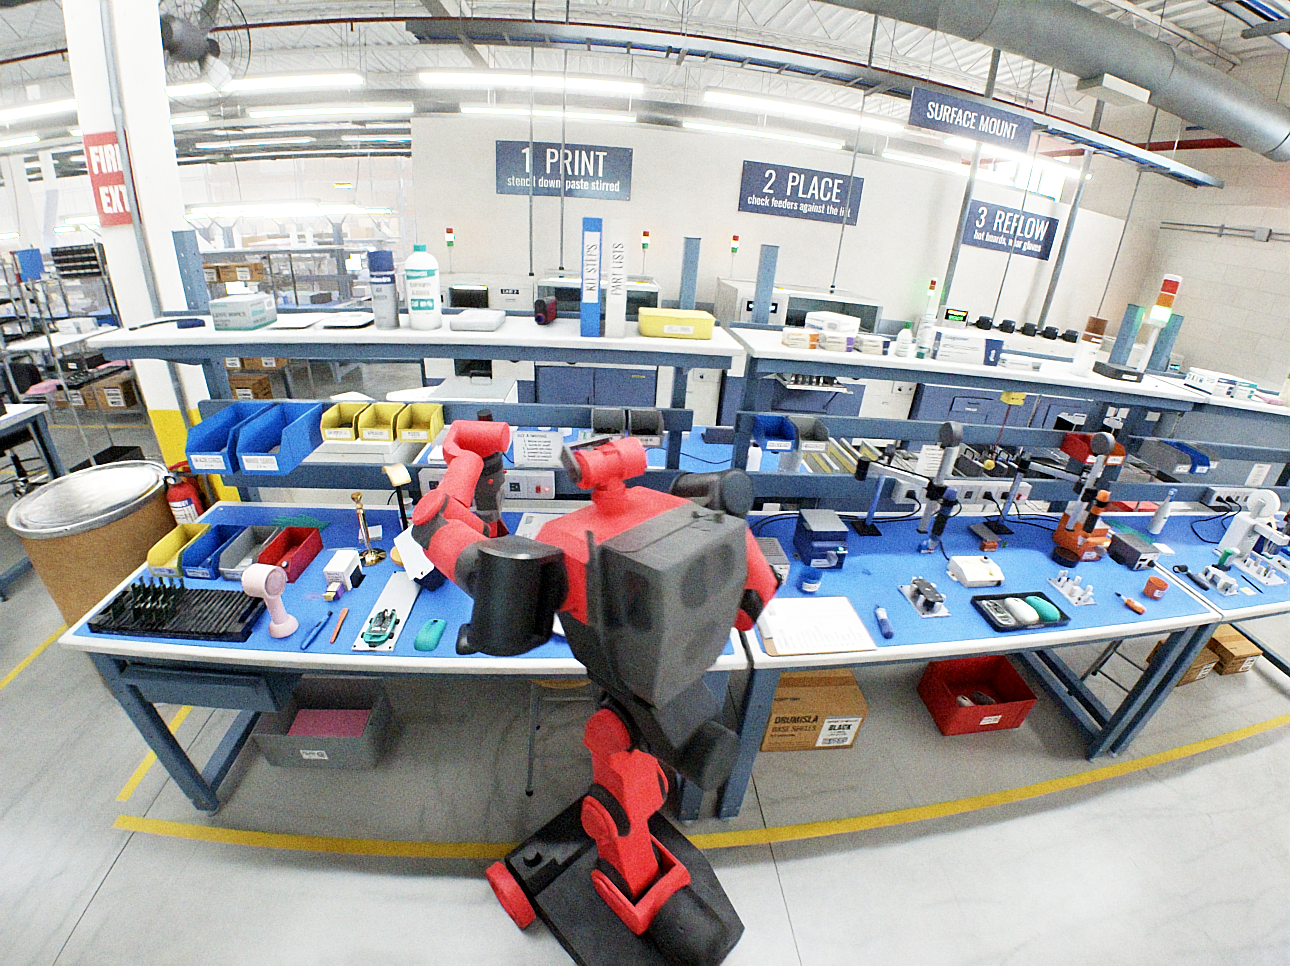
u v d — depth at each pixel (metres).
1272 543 1.725
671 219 4.506
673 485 1.013
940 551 1.786
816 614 1.431
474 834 1.575
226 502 1.685
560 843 1.418
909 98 3.802
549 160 4.155
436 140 3.974
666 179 4.343
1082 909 1.390
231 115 5.831
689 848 1.456
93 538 1.459
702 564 0.719
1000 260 4.961
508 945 1.288
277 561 1.413
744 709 1.421
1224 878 1.414
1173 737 2.020
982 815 1.728
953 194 4.613
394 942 1.246
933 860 1.579
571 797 1.737
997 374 1.451
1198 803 1.704
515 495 1.733
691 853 1.443
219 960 1.096
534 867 1.328
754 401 1.752
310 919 1.253
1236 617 1.527
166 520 1.725
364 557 1.469
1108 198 5.573
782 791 1.816
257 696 1.184
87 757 1.515
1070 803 1.755
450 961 1.227
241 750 1.697
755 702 1.392
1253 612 1.536
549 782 1.781
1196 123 2.929
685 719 0.860
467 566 0.713
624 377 4.185
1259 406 1.635
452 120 3.919
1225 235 4.202
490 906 1.379
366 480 1.692
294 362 4.679
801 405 4.473
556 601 0.743
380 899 1.344
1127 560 1.760
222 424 1.432
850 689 1.976
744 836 1.652
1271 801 1.668
